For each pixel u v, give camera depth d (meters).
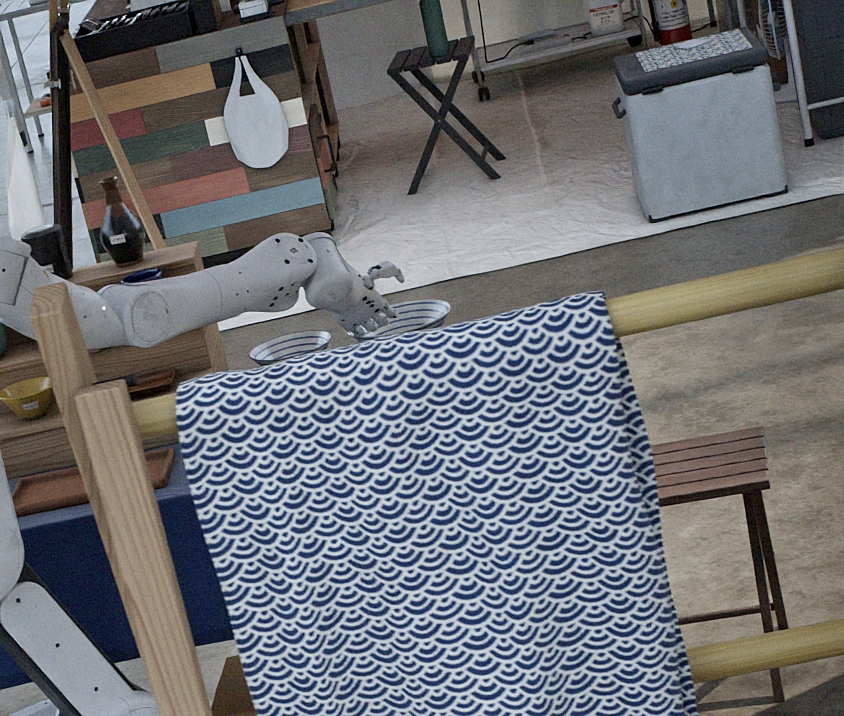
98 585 3.985
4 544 3.655
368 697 1.713
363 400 1.617
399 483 1.634
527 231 7.683
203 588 3.954
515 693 1.677
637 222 7.469
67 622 3.768
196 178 8.044
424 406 1.620
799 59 7.701
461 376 1.608
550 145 8.682
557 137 8.772
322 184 8.039
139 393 4.167
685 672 1.713
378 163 9.104
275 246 3.713
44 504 4.011
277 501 1.645
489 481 1.626
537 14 9.985
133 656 4.007
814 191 7.299
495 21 9.995
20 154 7.297
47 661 3.767
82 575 3.982
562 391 1.607
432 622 1.671
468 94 9.876
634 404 1.646
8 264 3.368
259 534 1.659
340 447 1.635
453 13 10.062
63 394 1.621
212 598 3.958
